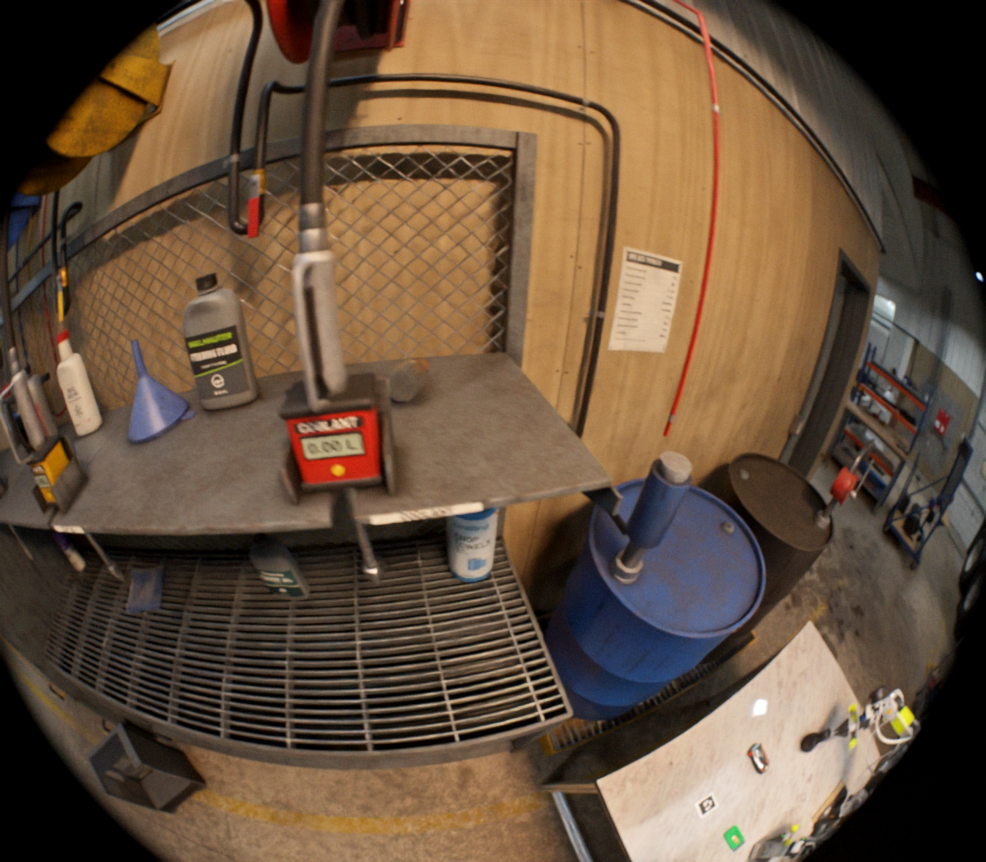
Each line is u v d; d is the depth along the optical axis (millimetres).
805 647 640
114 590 597
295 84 335
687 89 445
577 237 682
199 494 315
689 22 235
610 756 1013
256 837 432
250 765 786
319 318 263
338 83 343
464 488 360
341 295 639
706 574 729
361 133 403
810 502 924
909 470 2757
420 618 788
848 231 768
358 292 646
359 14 153
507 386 568
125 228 349
